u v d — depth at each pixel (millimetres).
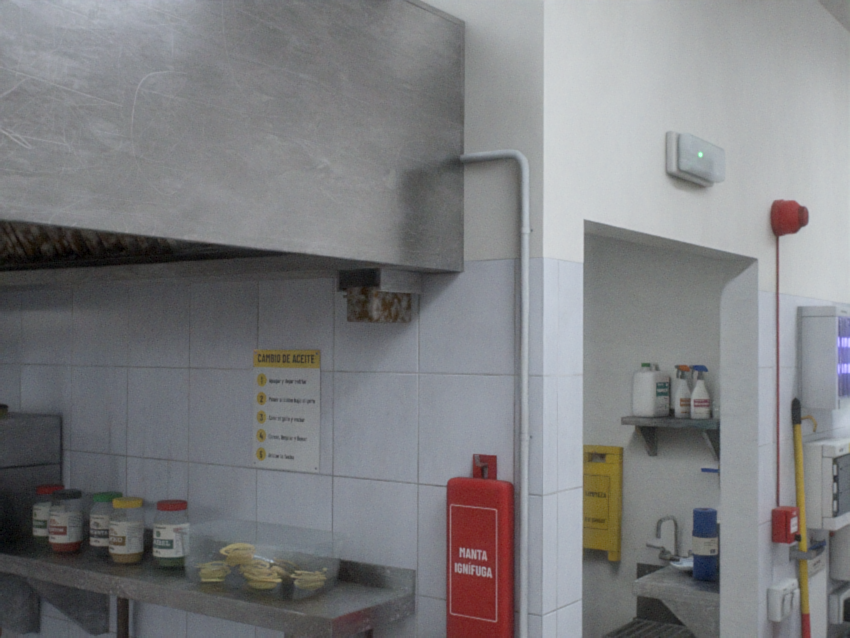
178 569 2130
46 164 1199
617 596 5703
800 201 3070
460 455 1900
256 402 2183
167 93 1345
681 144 2237
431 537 1932
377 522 2003
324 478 2080
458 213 1891
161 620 2340
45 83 1199
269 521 2161
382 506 1997
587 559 5809
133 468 2403
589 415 5821
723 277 2805
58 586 2341
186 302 2315
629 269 5703
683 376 5388
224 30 1427
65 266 2364
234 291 2232
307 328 2113
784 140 2948
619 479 5650
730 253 2612
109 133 1271
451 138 1874
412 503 1958
